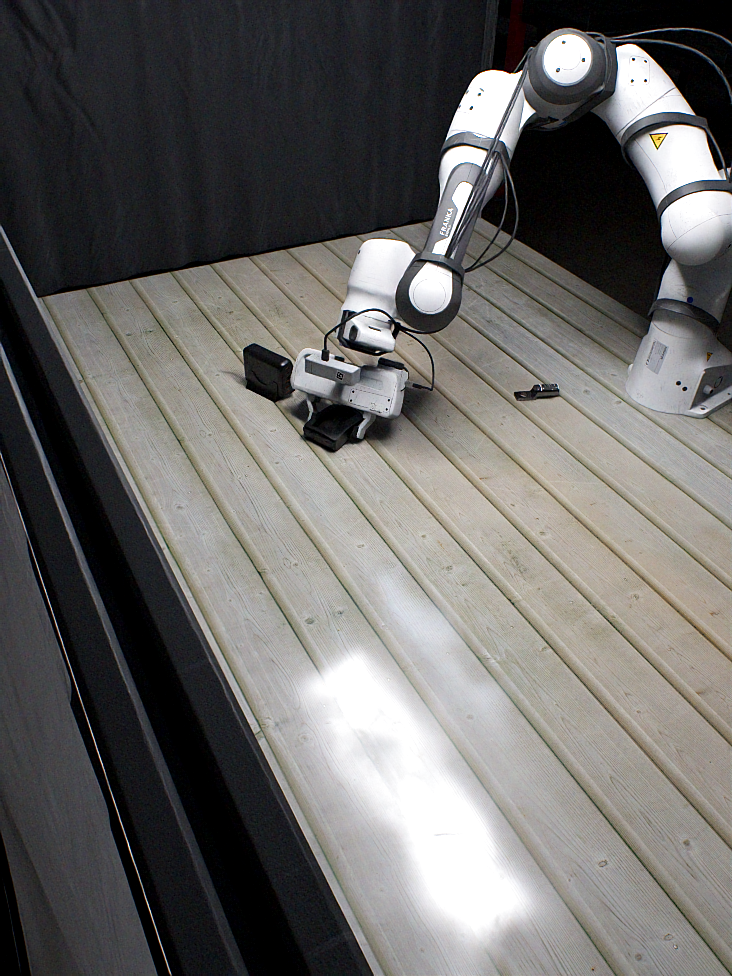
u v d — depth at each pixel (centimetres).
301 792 91.0
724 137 549.0
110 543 14.8
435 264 126.0
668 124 126.8
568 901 82.4
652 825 88.7
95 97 163.1
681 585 116.1
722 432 144.8
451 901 82.2
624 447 140.9
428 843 86.8
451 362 161.3
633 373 153.2
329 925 9.7
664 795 91.4
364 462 136.5
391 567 117.9
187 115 174.4
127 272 186.6
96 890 46.6
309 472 134.2
